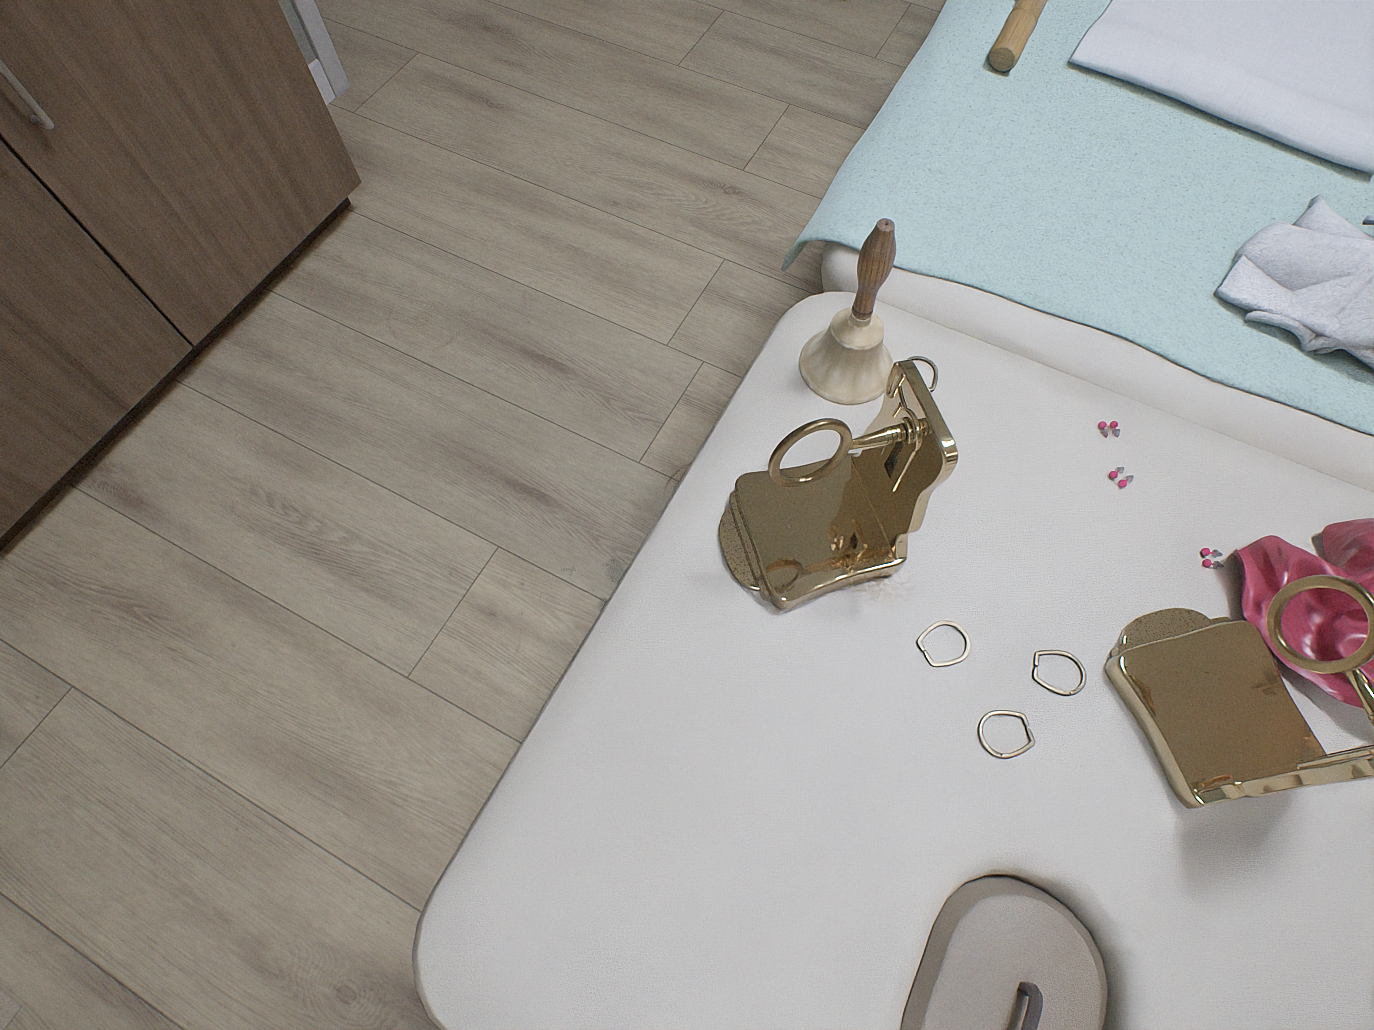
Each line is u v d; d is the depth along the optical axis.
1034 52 0.857
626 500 1.306
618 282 1.522
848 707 0.538
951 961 0.483
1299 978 0.466
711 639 0.560
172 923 1.023
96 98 1.045
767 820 0.506
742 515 0.588
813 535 0.575
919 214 0.745
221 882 1.045
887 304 0.707
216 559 1.257
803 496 0.590
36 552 1.261
